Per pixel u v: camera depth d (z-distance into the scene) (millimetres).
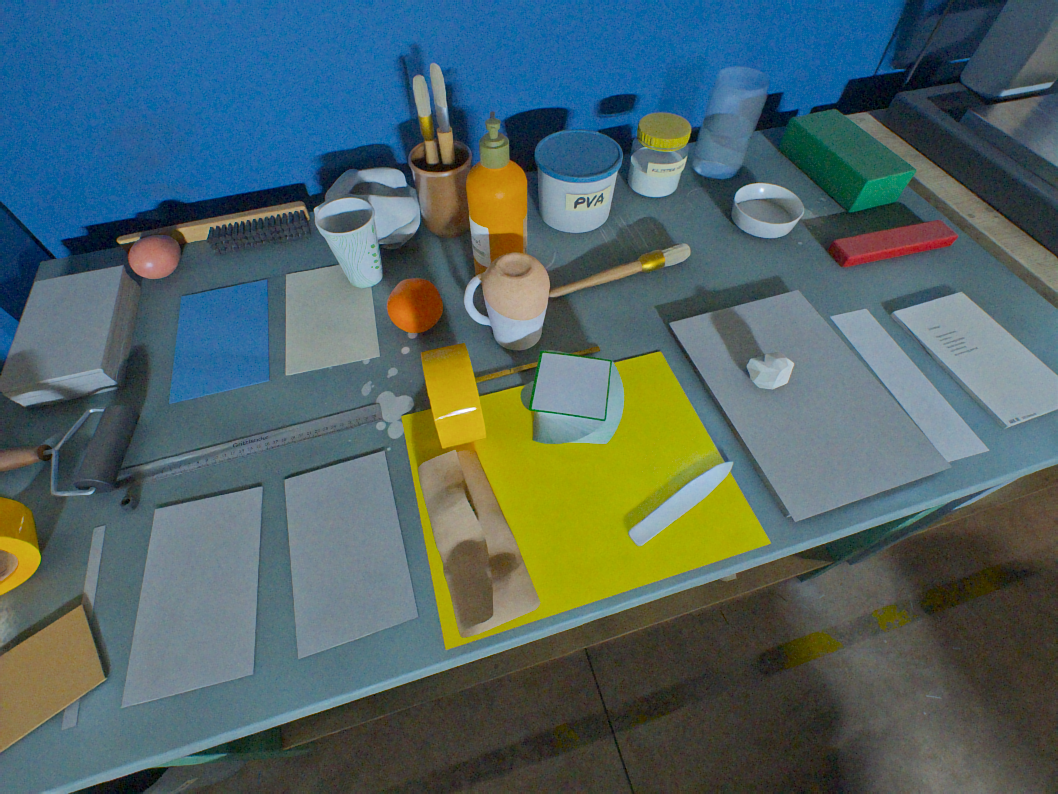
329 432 626
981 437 617
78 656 484
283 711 462
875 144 870
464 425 543
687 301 748
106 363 646
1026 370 665
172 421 637
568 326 722
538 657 1110
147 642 493
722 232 836
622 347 700
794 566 1215
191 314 739
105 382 649
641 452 607
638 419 633
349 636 495
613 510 566
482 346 703
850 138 881
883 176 817
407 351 698
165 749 446
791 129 927
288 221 813
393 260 803
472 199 650
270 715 460
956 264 790
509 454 607
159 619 505
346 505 571
